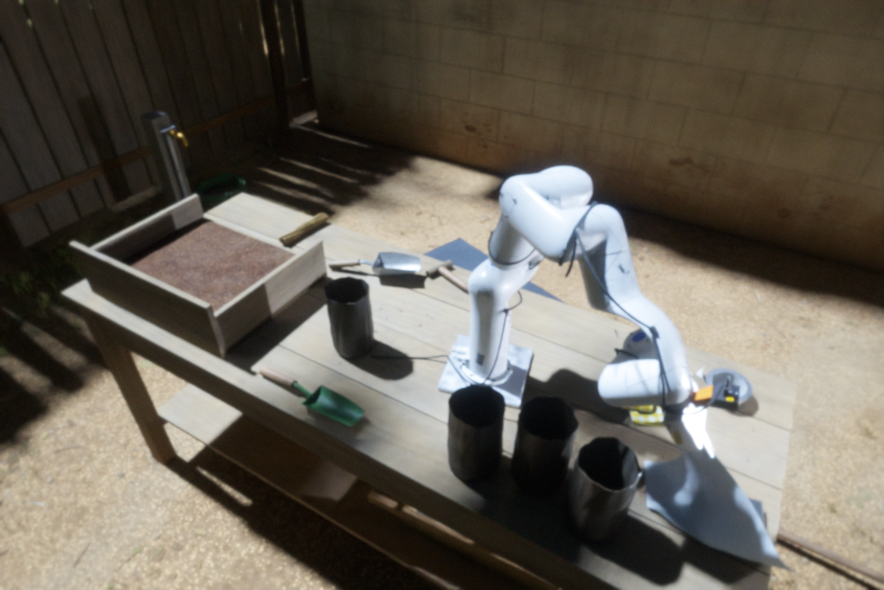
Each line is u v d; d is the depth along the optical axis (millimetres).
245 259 1717
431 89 3977
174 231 1839
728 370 1382
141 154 3610
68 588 1792
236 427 2016
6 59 2848
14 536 1925
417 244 3344
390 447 1252
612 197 3716
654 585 1021
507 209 975
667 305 2913
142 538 1922
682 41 3033
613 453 1061
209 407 2086
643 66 3197
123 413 2342
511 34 3482
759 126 3062
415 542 1688
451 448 1145
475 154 4078
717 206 3402
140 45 3407
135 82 3454
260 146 4359
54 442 2227
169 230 1821
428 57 3855
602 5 3137
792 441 2251
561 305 1641
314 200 3749
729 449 1253
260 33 4139
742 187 3272
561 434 1160
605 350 1496
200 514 1992
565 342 1519
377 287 1705
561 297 2960
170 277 1643
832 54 2738
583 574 1053
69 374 2511
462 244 3331
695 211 3486
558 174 989
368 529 1719
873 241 3077
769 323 2808
